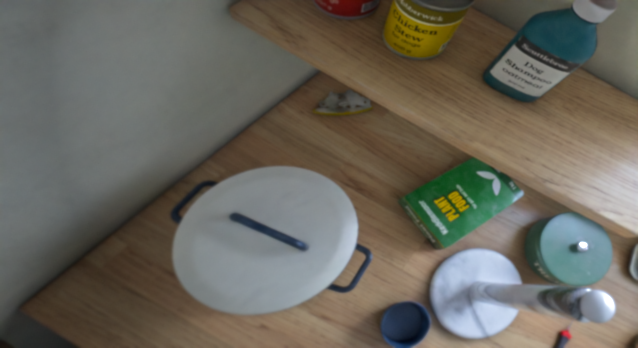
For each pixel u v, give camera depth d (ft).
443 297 1.929
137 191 1.621
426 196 2.092
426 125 1.315
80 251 1.539
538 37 1.166
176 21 1.148
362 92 1.334
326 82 2.527
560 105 1.541
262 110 2.213
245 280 1.323
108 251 1.610
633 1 1.364
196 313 1.591
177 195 1.842
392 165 2.340
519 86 1.389
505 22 1.718
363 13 1.443
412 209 2.048
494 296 1.701
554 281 2.133
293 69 2.188
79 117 1.066
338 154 2.266
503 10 1.668
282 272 1.378
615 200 1.352
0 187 0.979
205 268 1.305
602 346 2.080
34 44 0.810
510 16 1.677
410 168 2.368
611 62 1.631
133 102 1.226
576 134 1.478
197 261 1.309
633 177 1.444
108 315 1.482
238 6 1.308
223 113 1.828
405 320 1.846
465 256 2.096
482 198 2.193
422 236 2.141
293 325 1.687
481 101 1.421
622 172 1.441
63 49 0.881
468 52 1.546
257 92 1.993
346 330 1.745
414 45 1.346
